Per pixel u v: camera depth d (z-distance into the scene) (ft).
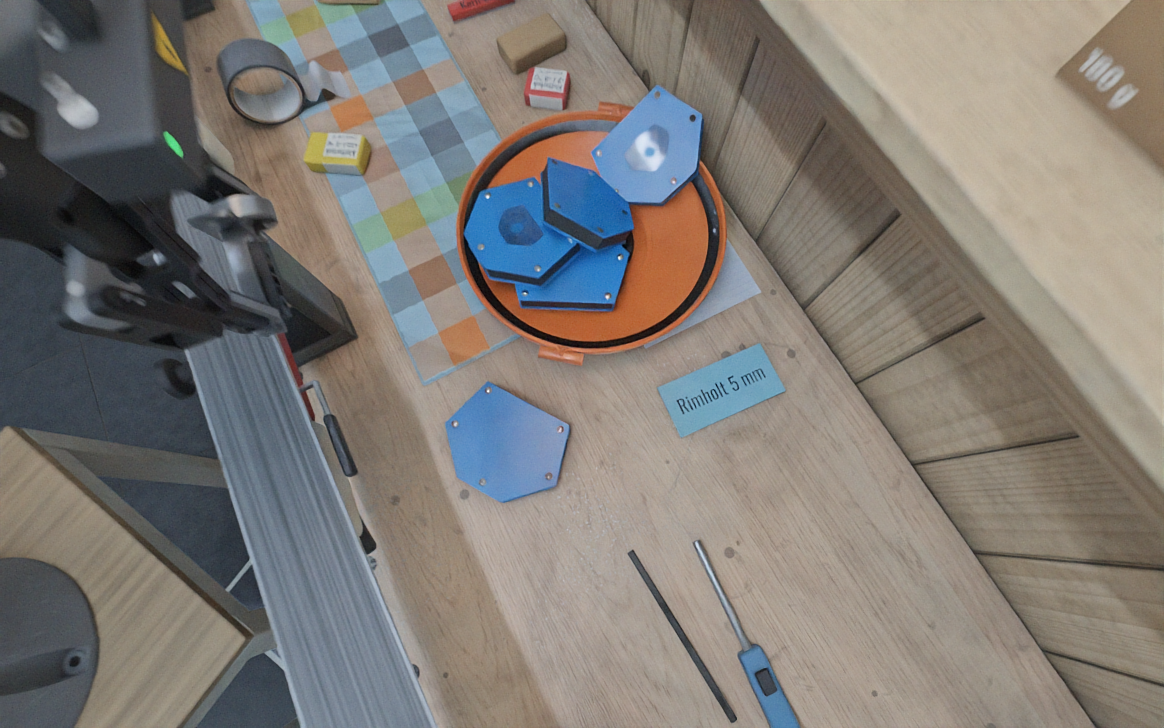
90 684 1.795
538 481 1.866
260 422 1.439
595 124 2.201
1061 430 1.333
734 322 2.118
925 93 0.743
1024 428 1.432
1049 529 1.518
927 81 0.749
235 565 4.633
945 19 0.781
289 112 2.375
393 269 2.183
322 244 2.222
